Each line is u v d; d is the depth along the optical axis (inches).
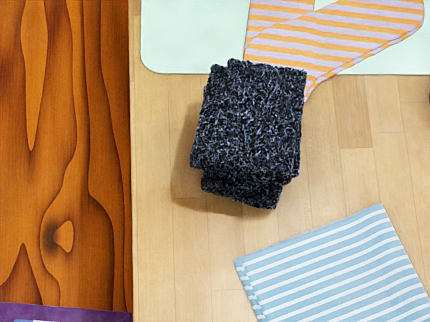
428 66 46.83
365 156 44.86
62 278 53.24
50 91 57.87
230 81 41.16
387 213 43.75
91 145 56.56
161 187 43.80
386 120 45.66
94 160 56.18
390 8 47.88
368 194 44.09
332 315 41.56
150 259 42.40
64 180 55.59
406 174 44.57
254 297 41.74
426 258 42.96
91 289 53.05
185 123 45.15
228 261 42.51
